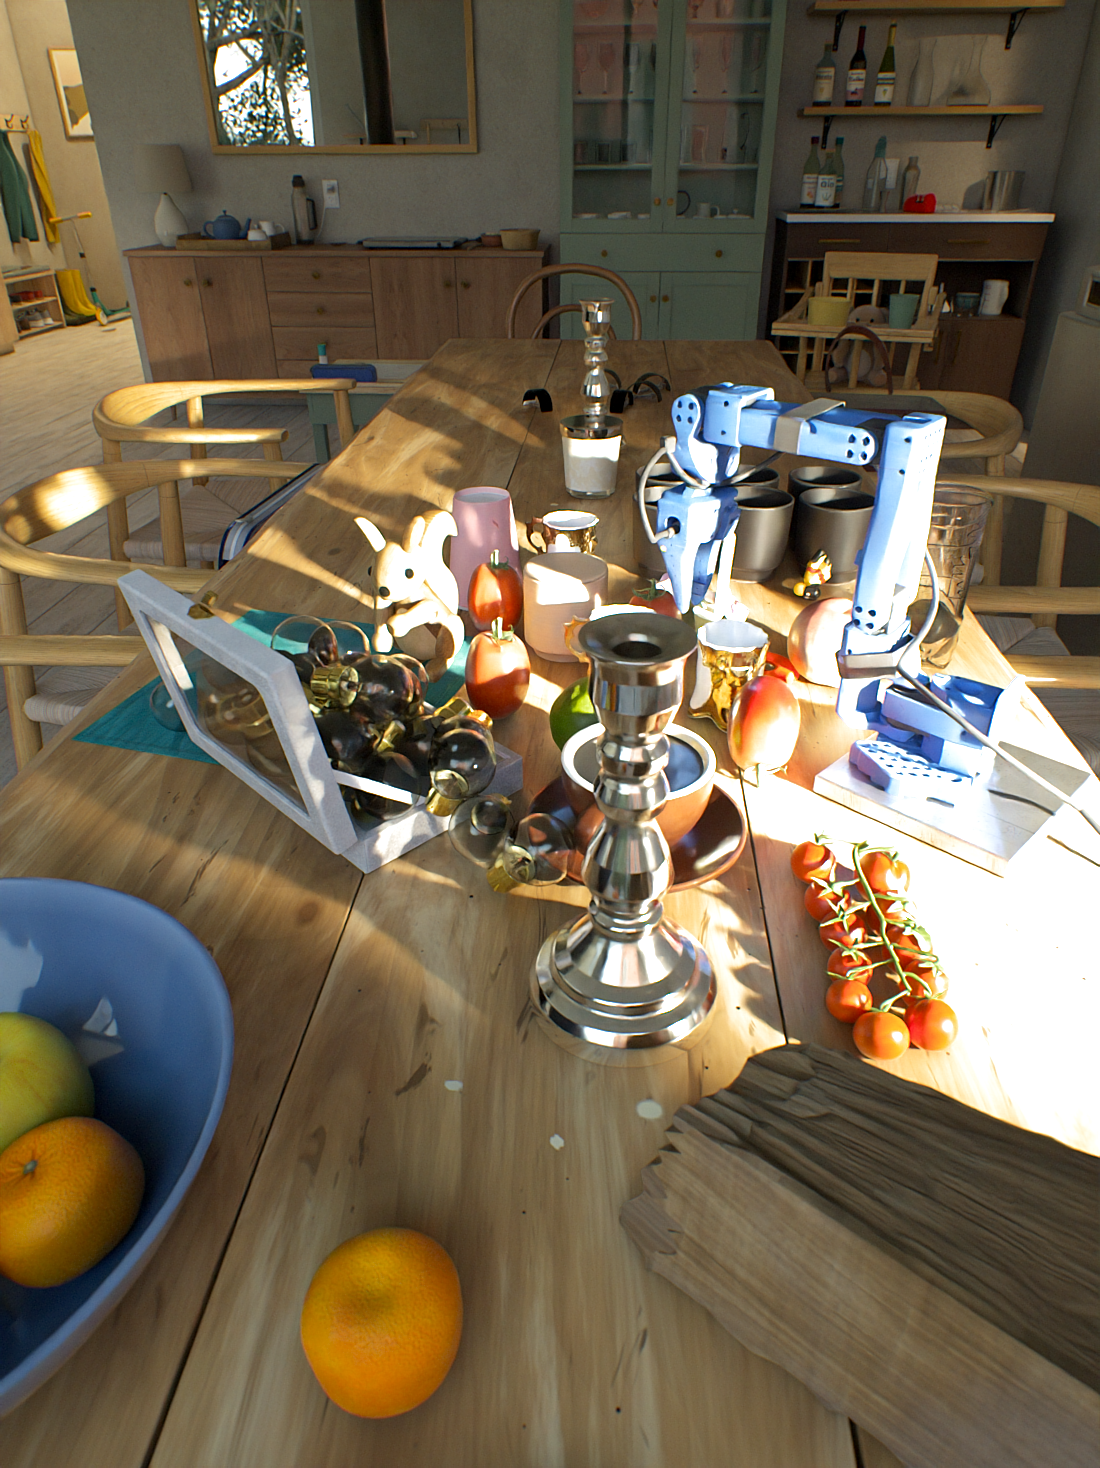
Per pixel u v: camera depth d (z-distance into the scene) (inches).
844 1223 13.22
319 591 42.55
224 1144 18.76
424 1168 18.32
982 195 182.54
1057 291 178.43
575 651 33.77
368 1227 17.32
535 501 53.54
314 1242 17.09
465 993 22.13
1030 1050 20.65
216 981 17.55
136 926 19.42
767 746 28.61
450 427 68.10
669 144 168.75
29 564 52.43
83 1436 14.51
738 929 23.93
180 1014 18.45
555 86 178.19
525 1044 20.86
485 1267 16.69
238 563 45.51
